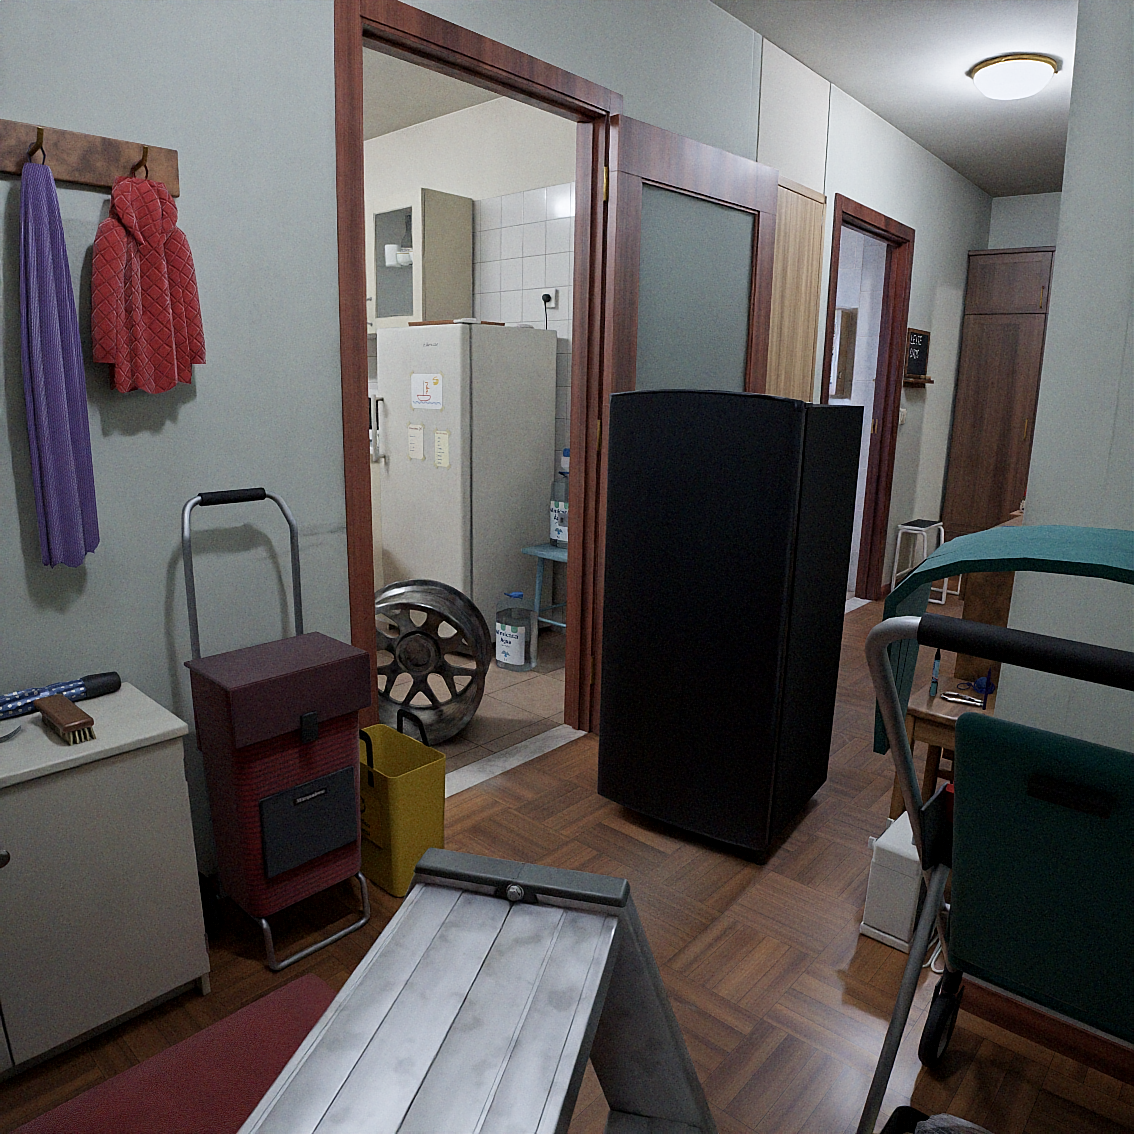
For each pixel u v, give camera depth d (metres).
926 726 2.067
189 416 1.670
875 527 4.707
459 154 3.997
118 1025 1.498
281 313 1.782
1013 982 1.054
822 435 1.953
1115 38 1.183
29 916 1.299
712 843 2.201
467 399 3.362
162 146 1.533
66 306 1.407
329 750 1.695
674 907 1.923
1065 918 0.902
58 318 1.409
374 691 2.145
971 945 1.030
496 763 2.646
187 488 1.692
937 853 1.082
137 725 1.440
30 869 1.291
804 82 3.272
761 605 1.940
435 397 3.444
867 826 2.294
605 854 2.141
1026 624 1.417
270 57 1.656
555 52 2.243
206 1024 1.515
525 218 3.772
